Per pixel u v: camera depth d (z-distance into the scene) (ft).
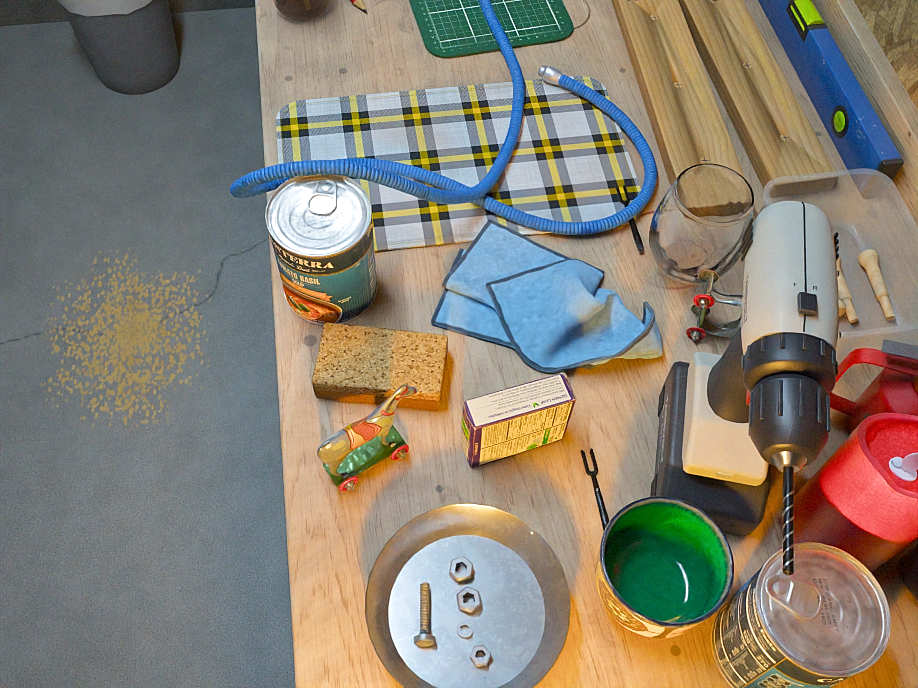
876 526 2.022
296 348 2.658
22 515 5.419
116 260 6.421
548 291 2.728
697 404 2.260
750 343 1.860
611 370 2.651
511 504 2.423
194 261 6.440
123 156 6.940
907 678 2.217
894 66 3.028
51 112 7.160
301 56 3.311
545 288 2.741
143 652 5.026
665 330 2.730
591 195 2.986
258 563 5.309
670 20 3.374
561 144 3.103
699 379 2.298
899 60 2.998
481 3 3.423
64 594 5.180
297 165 2.470
